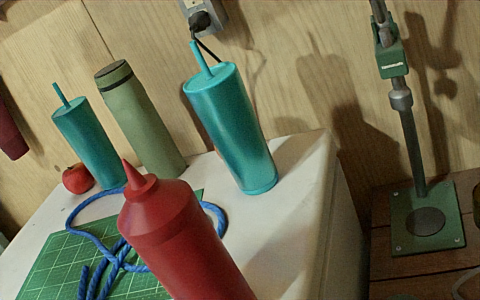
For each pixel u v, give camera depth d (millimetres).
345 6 706
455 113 765
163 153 781
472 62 696
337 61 772
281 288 482
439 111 772
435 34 689
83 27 864
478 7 635
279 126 890
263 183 647
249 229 598
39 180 1221
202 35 751
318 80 805
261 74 829
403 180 889
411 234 740
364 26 718
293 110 859
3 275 758
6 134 1022
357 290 718
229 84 565
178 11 792
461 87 731
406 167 867
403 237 743
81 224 802
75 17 854
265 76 829
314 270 506
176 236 366
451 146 808
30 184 1247
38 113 1053
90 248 715
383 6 614
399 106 612
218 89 560
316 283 504
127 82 718
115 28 847
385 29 567
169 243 366
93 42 881
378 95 789
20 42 930
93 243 725
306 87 820
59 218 869
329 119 849
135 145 769
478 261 630
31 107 1047
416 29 694
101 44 879
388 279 694
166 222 357
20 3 864
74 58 919
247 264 539
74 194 941
